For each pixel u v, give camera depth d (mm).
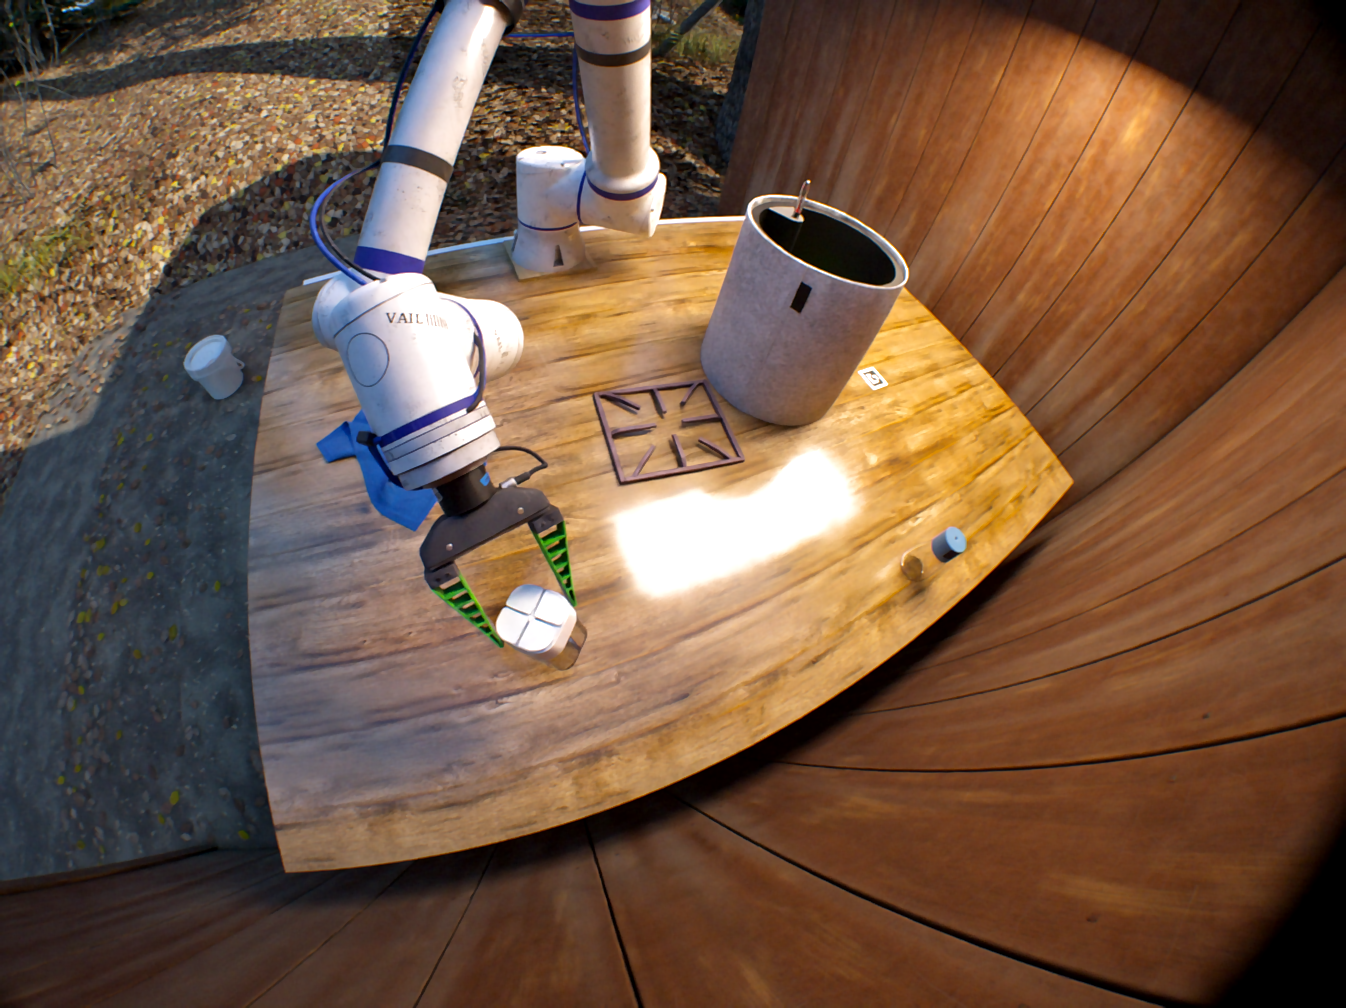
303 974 197
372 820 402
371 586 609
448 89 413
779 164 1994
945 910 126
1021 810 166
